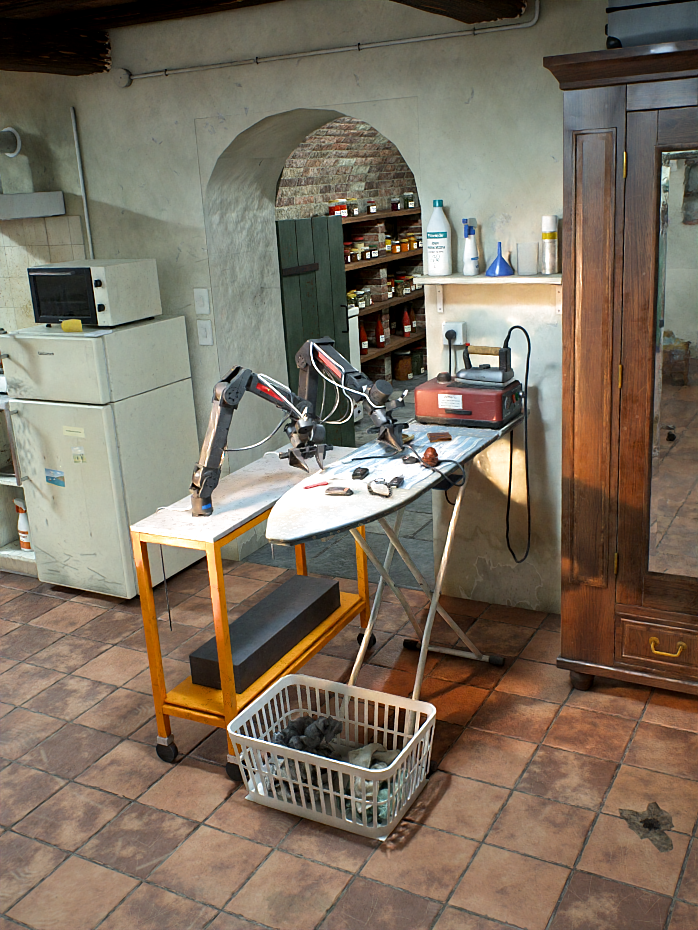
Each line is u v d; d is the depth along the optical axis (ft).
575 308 9.418
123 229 14.194
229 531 8.905
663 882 7.796
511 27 10.696
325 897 7.857
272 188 14.750
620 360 9.360
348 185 25.124
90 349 12.465
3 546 15.101
